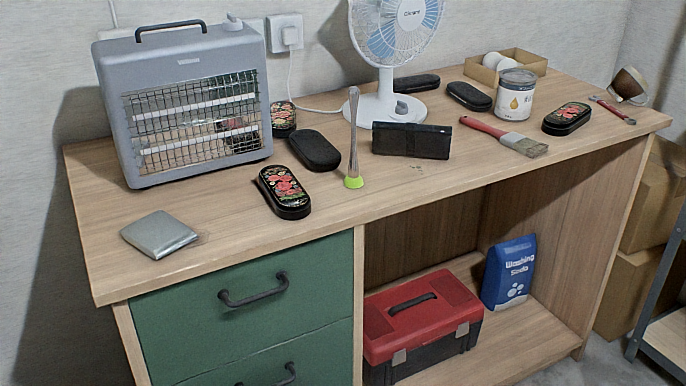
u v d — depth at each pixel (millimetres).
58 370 1537
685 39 1795
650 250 1783
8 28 1100
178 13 1238
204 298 961
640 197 1660
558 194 1708
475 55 1708
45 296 1413
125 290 855
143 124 1010
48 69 1169
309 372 1194
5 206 1260
